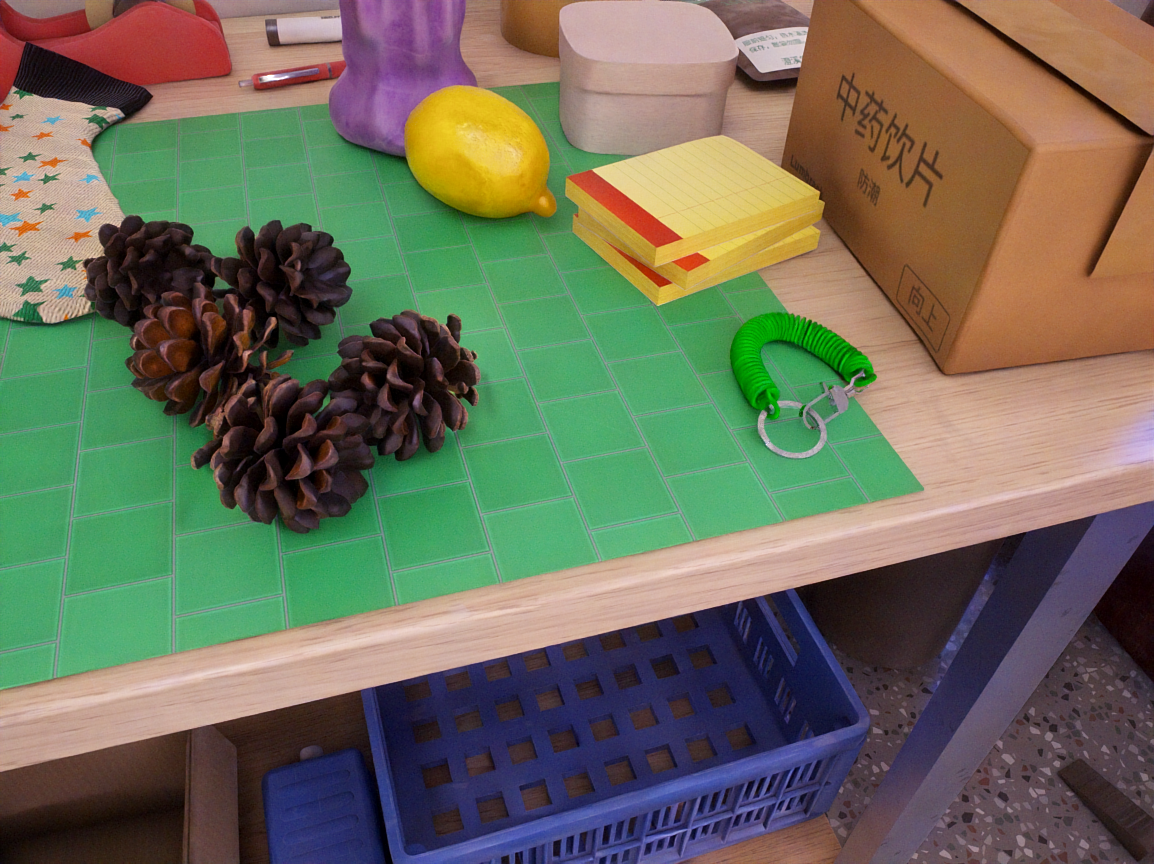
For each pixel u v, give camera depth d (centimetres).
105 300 38.2
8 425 36.5
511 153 44.8
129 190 49.8
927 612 113.7
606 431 37.3
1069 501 37.4
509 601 31.4
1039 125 34.3
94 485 34.3
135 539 32.5
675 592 33.4
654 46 52.1
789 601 85.0
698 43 52.8
